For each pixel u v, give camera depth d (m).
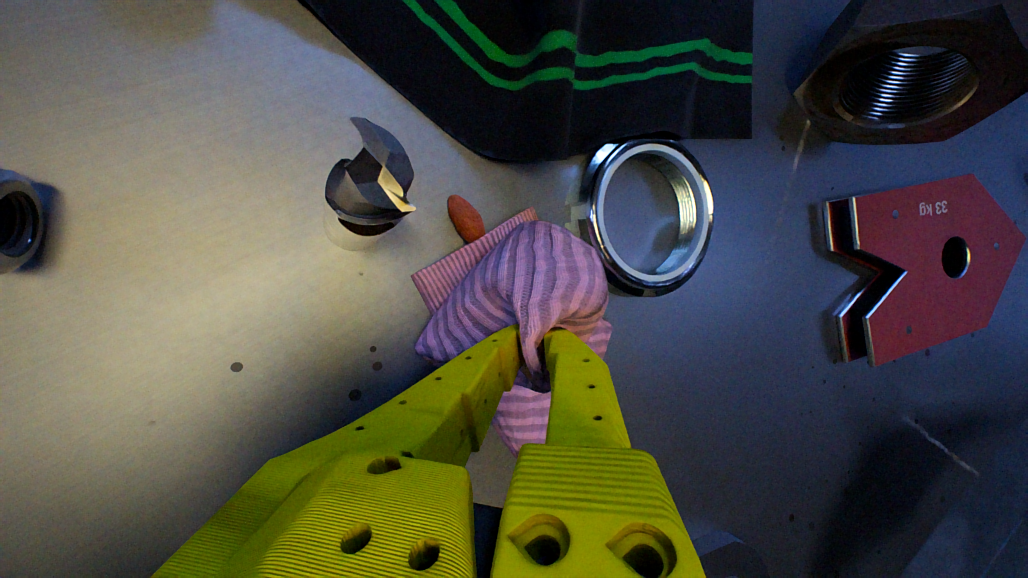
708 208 0.219
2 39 0.135
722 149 0.244
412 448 0.076
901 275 0.279
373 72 0.172
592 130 0.204
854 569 0.287
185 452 0.150
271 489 0.067
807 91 0.255
